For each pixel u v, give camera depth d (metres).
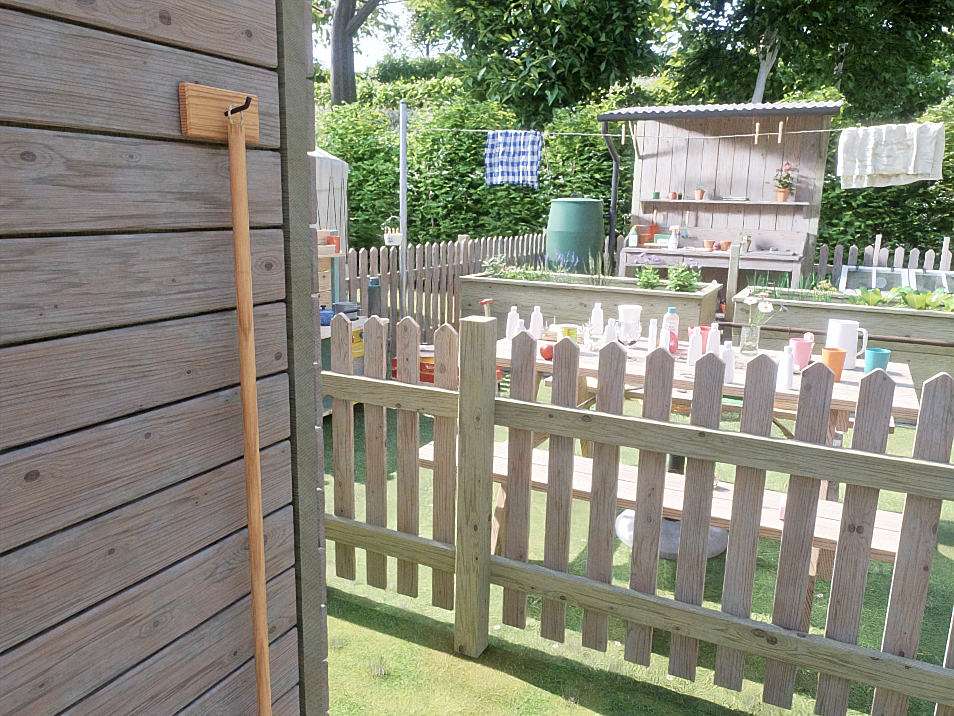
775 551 2.846
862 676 1.748
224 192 1.124
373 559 2.394
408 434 2.241
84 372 0.950
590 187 9.254
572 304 5.388
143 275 1.011
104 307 0.964
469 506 2.057
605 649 2.081
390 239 5.064
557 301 5.435
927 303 4.493
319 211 6.483
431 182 10.214
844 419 2.285
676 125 7.260
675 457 2.869
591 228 7.279
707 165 7.202
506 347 2.940
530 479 2.093
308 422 1.369
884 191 8.112
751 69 13.186
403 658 2.136
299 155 1.262
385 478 2.324
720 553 2.820
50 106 0.869
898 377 2.575
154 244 1.021
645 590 1.992
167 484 1.090
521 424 2.024
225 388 1.190
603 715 1.918
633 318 2.940
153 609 1.095
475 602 2.109
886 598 2.522
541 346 2.976
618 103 12.701
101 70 0.921
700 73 13.505
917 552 1.679
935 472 1.601
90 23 0.905
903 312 4.449
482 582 2.113
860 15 11.696
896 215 8.677
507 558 2.162
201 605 1.181
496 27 11.799
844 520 1.735
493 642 2.210
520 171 4.733
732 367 2.425
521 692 2.000
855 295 5.141
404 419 2.238
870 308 4.523
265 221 1.209
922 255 7.984
